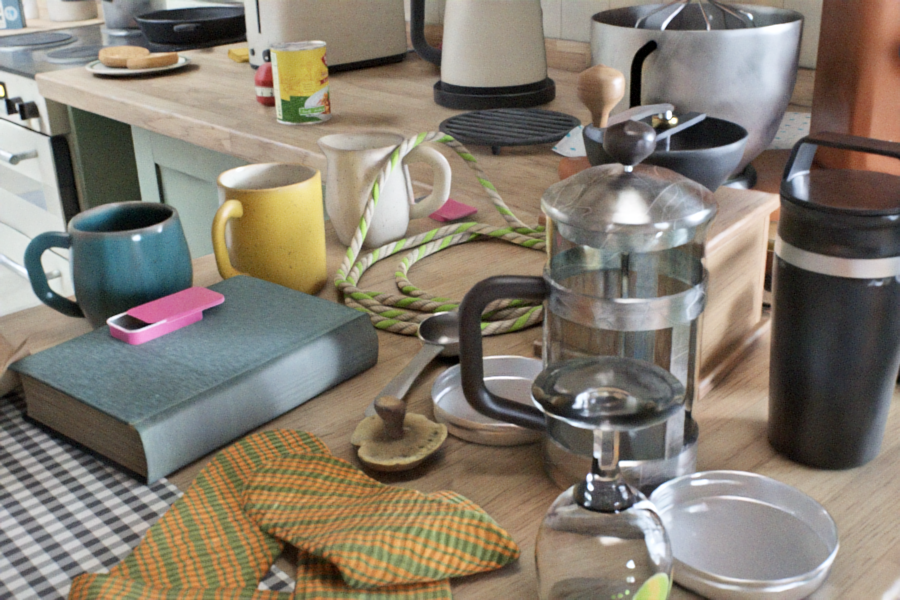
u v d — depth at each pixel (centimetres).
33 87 190.3
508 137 121.9
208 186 156.0
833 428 55.2
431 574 47.5
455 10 142.5
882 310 52.1
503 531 48.8
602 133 69.5
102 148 195.9
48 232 73.5
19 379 66.8
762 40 84.6
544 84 147.2
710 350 65.6
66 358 63.9
